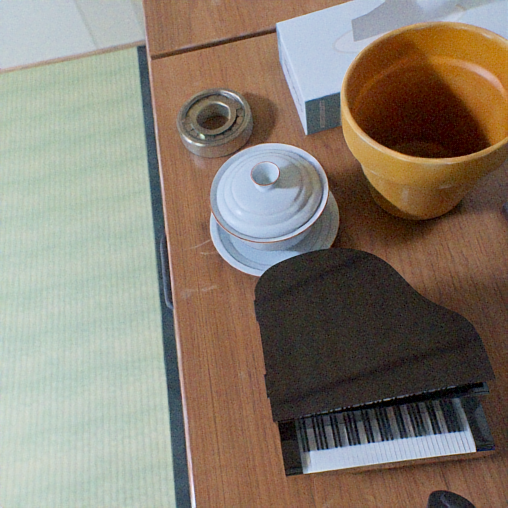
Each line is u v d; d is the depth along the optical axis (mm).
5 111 1769
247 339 516
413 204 509
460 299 507
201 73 680
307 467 405
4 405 1324
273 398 391
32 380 1343
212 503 457
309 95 573
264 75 665
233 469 466
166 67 693
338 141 606
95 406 1292
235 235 489
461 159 422
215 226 555
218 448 475
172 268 561
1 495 1232
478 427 398
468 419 401
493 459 445
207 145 601
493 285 509
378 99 528
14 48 1786
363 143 449
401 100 542
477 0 599
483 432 396
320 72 585
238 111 622
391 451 401
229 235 557
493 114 499
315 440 408
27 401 1320
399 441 403
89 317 1399
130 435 1251
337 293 406
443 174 436
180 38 713
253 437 475
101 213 1541
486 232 534
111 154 1634
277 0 720
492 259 520
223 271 552
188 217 587
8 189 1623
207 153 612
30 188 1615
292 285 422
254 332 518
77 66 1821
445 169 430
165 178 615
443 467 447
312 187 497
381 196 527
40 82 1808
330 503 445
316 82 580
